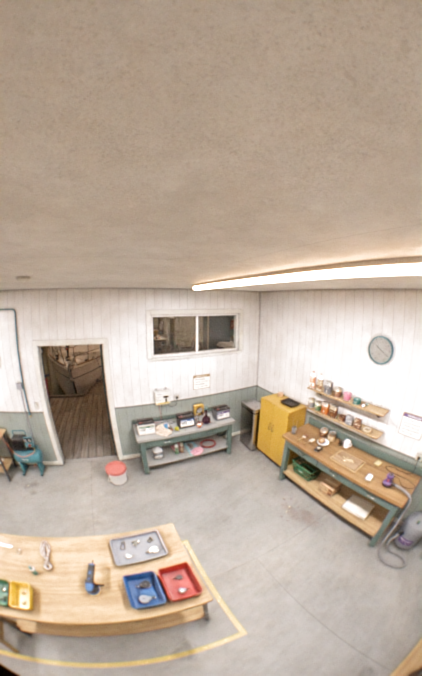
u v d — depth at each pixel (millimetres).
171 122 178
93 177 268
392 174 220
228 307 3953
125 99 134
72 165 224
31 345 2512
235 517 2172
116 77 104
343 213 398
